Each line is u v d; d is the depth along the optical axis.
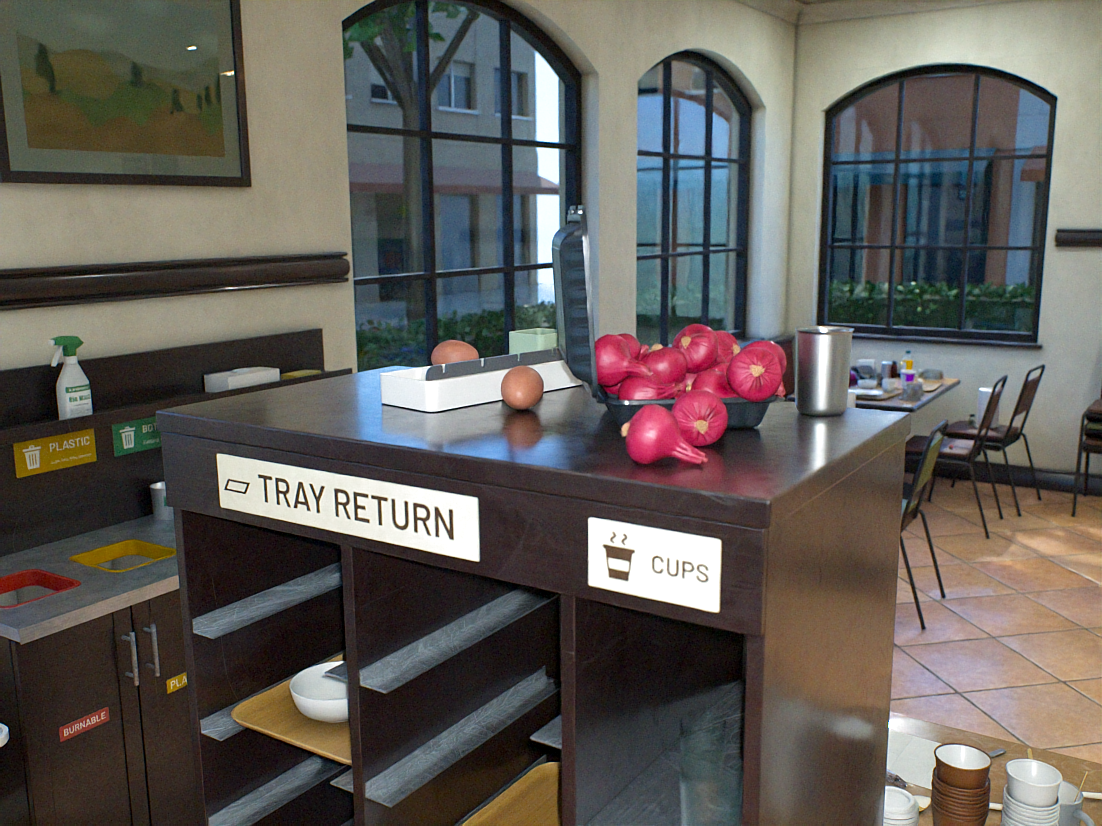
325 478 1.315
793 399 6.301
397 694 1.433
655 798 1.274
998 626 4.660
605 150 5.329
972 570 5.383
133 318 3.142
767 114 7.037
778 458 1.156
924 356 7.204
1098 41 6.335
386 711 1.417
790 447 1.209
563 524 1.128
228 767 1.628
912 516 4.950
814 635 1.164
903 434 1.379
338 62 3.735
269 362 3.562
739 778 1.318
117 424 3.093
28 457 2.872
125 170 3.058
